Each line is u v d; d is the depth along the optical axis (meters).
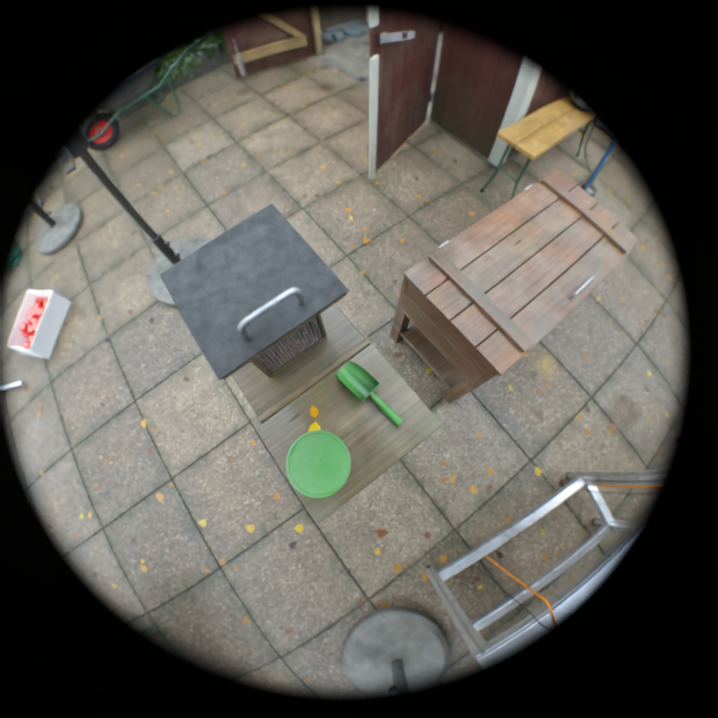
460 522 1.326
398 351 1.615
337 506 0.719
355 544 1.325
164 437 1.538
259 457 1.479
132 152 2.379
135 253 1.966
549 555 1.241
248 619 1.232
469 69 1.638
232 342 0.366
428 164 2.060
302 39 2.453
